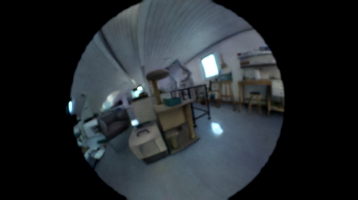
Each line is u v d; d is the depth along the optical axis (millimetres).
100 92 2176
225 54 1456
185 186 304
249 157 293
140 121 1176
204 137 912
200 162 537
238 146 511
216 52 1688
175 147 788
